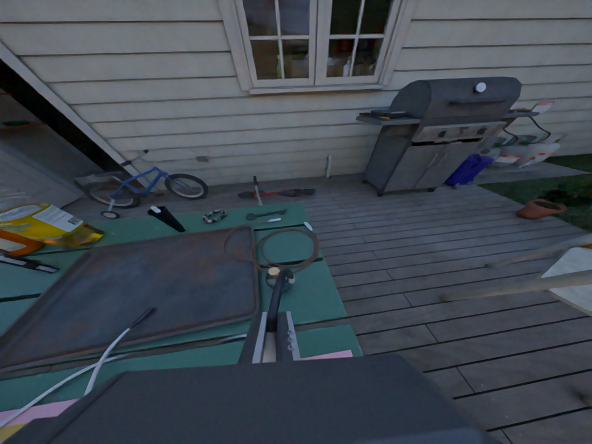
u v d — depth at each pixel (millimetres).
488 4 1137
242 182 2128
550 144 1962
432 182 1629
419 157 1343
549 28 1285
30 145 1871
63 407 191
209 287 306
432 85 1005
